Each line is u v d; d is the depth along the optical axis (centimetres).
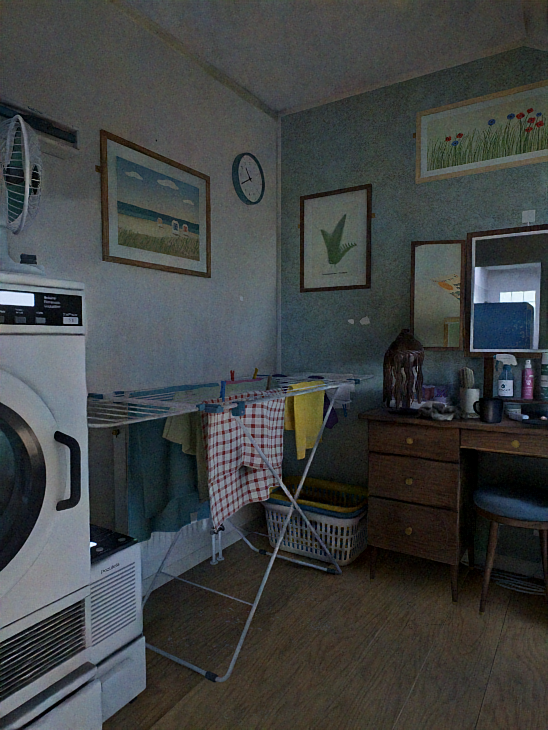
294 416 195.9
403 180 242.9
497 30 206.5
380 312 252.8
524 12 194.5
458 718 138.3
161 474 172.8
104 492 186.3
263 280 274.8
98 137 179.1
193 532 216.2
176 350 217.2
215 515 156.4
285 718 138.4
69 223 170.1
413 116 238.7
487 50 219.5
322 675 156.1
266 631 179.6
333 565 231.9
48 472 92.0
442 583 214.7
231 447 158.8
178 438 165.4
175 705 143.4
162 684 152.2
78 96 171.6
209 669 159.0
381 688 150.2
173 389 179.1
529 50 210.7
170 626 182.9
